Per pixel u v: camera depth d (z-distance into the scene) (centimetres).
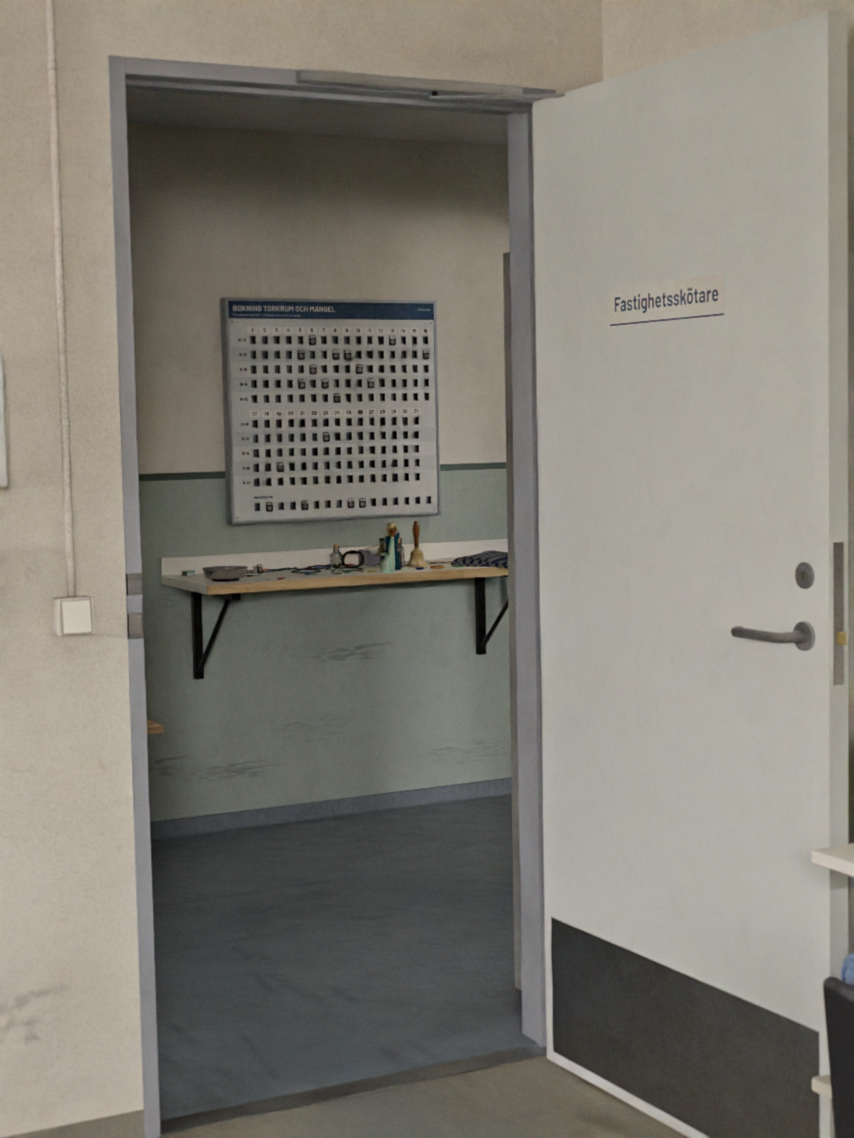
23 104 328.4
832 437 300.3
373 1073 385.2
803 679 309.0
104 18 334.3
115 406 339.9
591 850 370.2
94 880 344.0
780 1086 320.5
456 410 649.4
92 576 340.0
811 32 298.0
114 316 338.7
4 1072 338.3
